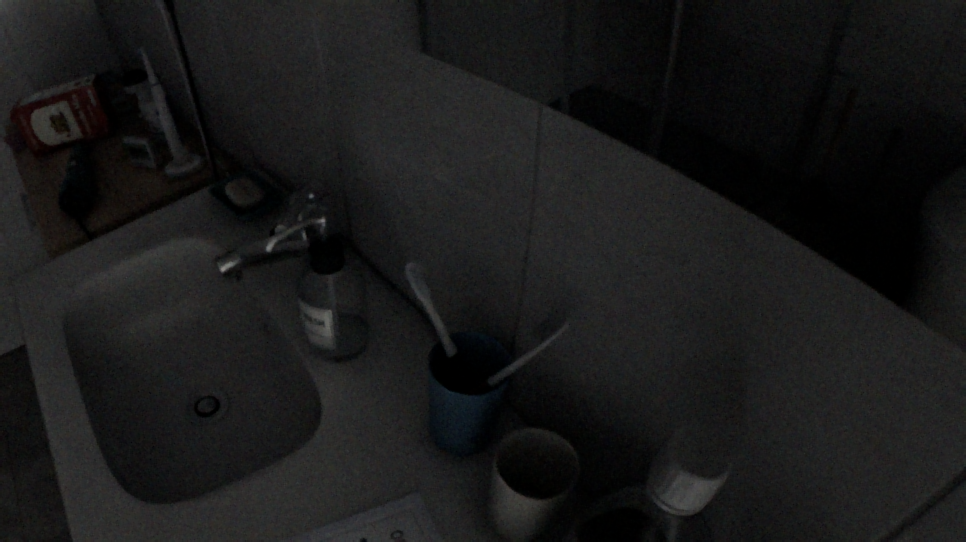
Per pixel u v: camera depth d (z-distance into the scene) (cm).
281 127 78.4
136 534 58.8
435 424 49.4
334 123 62.6
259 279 76.5
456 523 46.0
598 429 38.8
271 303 72.8
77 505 64.1
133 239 93.9
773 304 20.5
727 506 27.1
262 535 53.3
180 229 90.9
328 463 55.4
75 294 91.0
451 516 46.6
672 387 29.6
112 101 147.8
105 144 134.0
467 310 52.8
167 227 92.6
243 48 76.4
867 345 15.9
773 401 22.0
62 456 69.6
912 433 14.5
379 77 49.0
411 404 55.6
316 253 55.7
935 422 13.4
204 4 81.2
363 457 54.2
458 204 46.7
